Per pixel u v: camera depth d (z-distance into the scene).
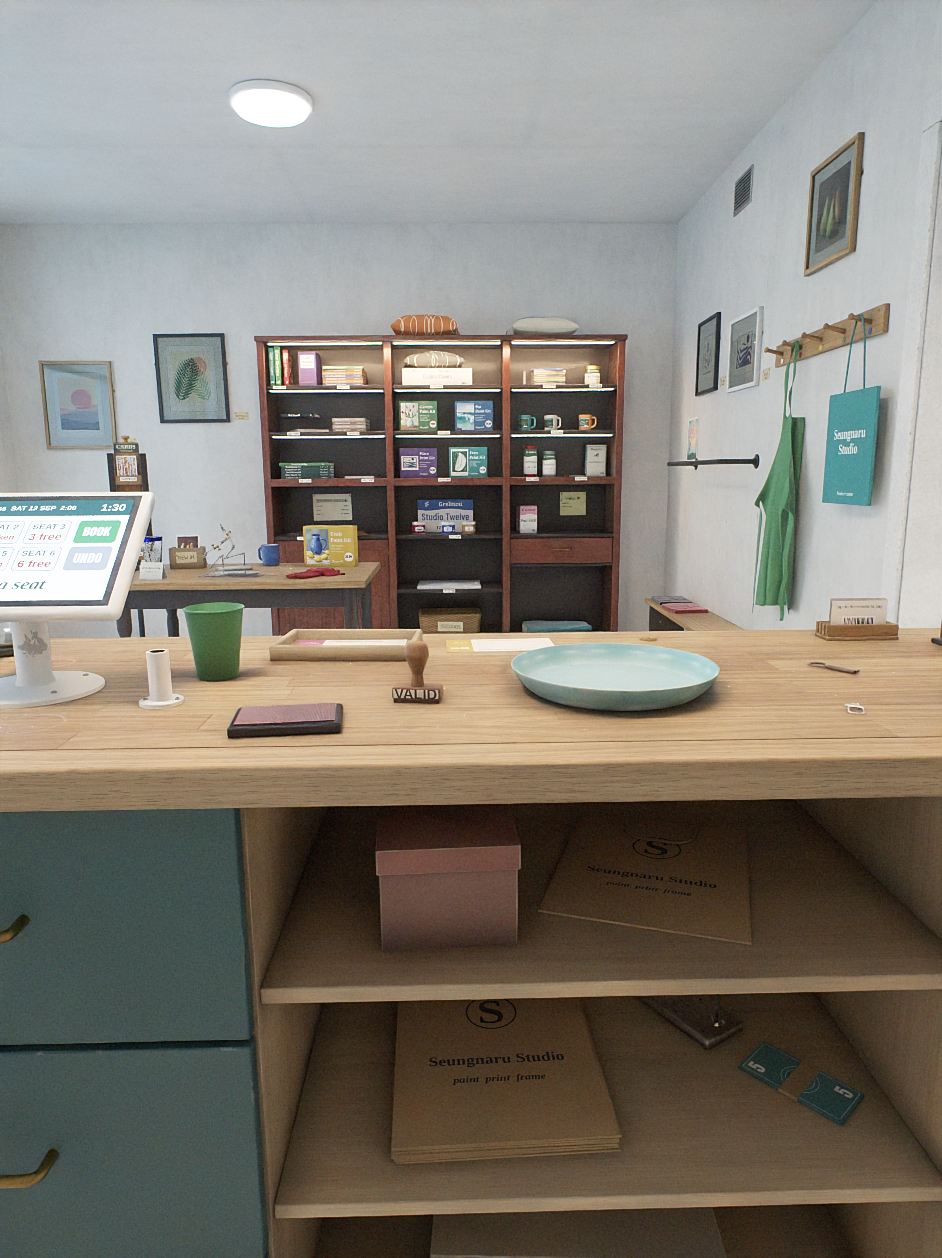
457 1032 1.109
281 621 5.125
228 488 5.307
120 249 5.016
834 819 1.155
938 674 1.021
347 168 4.120
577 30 2.852
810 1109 1.000
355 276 5.078
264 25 2.806
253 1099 0.815
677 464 4.483
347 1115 0.996
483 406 5.016
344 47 2.954
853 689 0.954
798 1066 1.066
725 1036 1.121
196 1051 0.803
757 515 3.793
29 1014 0.791
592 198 4.598
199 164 4.053
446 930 0.888
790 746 0.758
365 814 1.246
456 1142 0.927
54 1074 0.804
